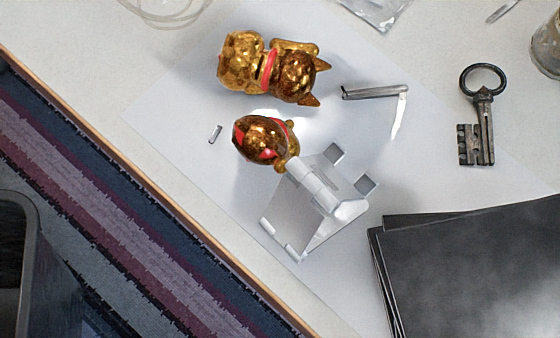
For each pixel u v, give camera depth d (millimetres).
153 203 1646
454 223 832
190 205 876
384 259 816
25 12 949
